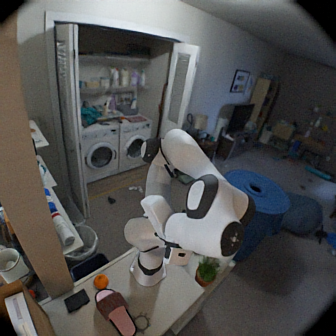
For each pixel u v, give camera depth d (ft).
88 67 8.715
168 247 1.497
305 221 7.780
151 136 11.501
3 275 2.488
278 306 5.534
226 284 6.072
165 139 2.241
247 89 13.077
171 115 9.130
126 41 9.238
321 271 6.746
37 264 1.993
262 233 5.917
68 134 5.875
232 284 6.091
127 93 10.901
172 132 2.204
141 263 2.737
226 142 12.675
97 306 2.476
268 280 6.320
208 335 4.728
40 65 4.723
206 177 1.392
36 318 1.608
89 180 9.242
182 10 6.635
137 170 10.896
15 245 3.136
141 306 2.651
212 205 1.273
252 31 9.277
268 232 5.502
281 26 6.475
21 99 1.173
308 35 6.260
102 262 5.302
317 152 15.099
